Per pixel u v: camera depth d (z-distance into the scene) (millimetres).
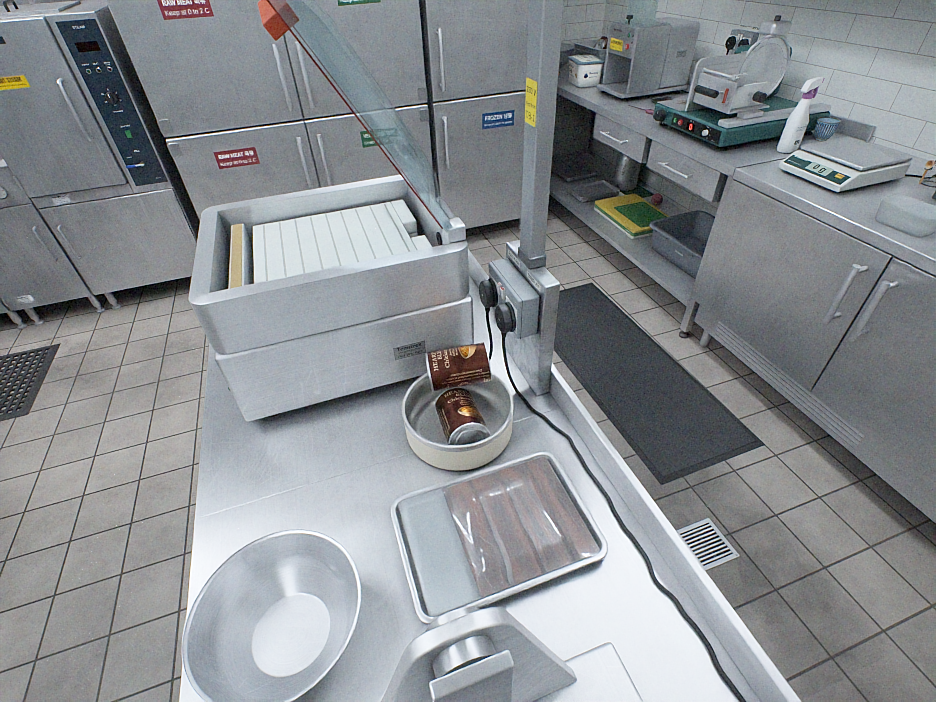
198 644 610
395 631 673
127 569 1660
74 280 2635
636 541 751
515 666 440
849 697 1313
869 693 1318
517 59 2642
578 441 909
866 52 1976
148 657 1451
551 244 3252
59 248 2518
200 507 832
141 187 2475
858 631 1432
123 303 2906
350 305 863
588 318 2609
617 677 558
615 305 2697
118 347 2587
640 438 1988
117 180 2403
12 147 2191
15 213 2363
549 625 671
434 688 328
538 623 673
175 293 2968
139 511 1829
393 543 770
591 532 759
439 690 327
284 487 857
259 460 903
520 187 3123
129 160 2387
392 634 670
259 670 638
